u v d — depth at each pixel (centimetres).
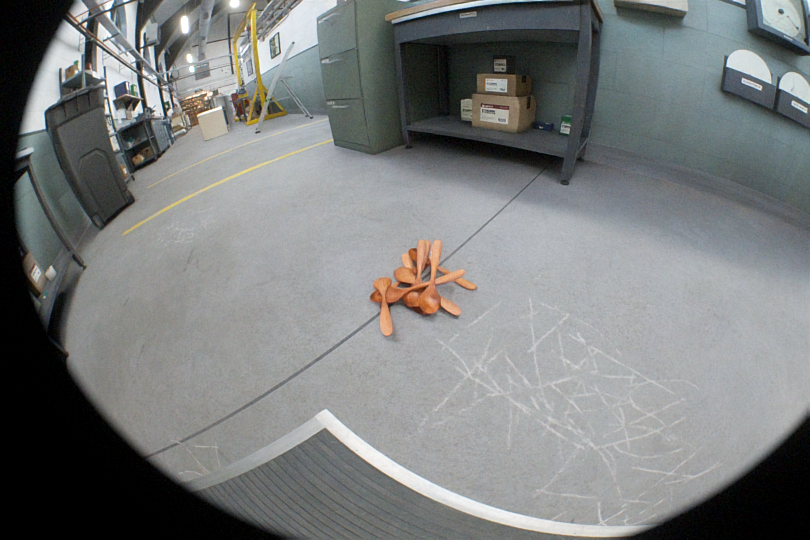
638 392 23.0
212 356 25.8
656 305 40.5
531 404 26.1
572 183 97.7
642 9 63.0
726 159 72.8
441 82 144.9
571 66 102.1
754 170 62.7
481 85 113.5
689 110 76.7
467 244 65.9
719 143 72.6
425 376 32.5
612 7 71.8
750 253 45.3
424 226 73.7
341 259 60.0
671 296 41.6
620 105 98.1
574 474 10.7
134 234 55.7
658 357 28.5
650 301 42.0
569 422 21.4
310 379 28.8
